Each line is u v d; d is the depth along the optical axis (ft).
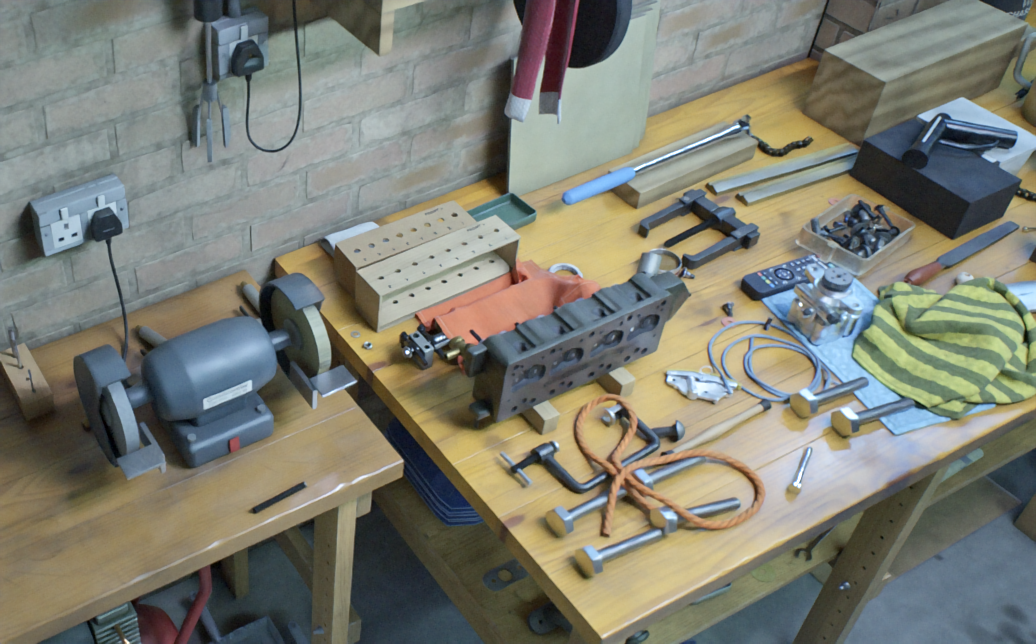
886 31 7.547
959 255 6.596
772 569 7.134
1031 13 8.510
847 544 7.100
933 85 7.417
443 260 6.455
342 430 5.963
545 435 5.860
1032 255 6.562
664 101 7.850
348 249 6.617
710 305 6.475
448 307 6.557
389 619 8.353
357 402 8.322
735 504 5.429
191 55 5.858
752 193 7.094
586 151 7.354
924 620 8.100
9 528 5.631
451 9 6.470
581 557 5.234
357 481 5.723
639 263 6.175
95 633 6.661
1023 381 5.830
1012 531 8.587
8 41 5.340
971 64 7.487
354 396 7.672
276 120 6.367
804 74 8.100
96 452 5.952
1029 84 7.590
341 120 6.598
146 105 5.910
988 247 6.690
